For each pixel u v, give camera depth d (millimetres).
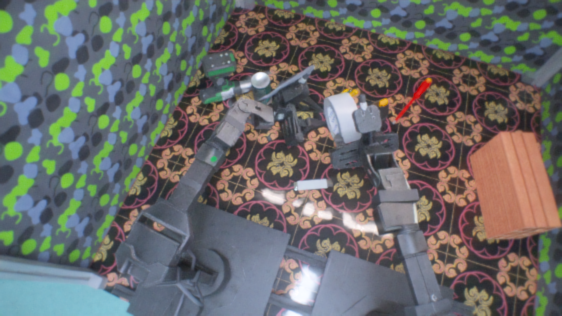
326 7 1279
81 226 856
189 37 1109
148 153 1087
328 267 898
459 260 929
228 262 901
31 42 561
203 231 948
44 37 584
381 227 517
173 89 1117
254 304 861
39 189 682
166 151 1101
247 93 1194
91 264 945
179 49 1073
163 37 965
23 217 657
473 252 937
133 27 823
